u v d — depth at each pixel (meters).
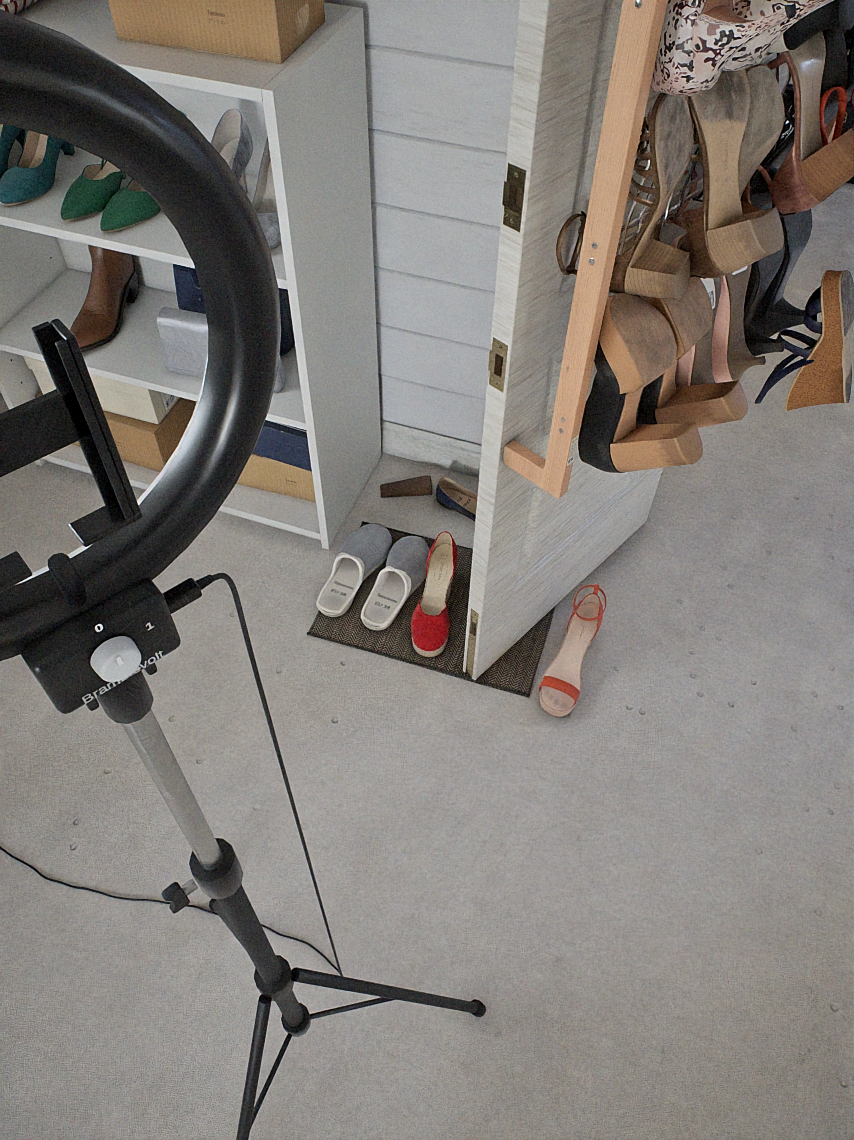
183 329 1.681
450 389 1.961
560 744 1.675
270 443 1.884
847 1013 1.384
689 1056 1.343
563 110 0.901
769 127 0.971
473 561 1.477
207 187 0.311
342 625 1.837
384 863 1.526
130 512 0.384
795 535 2.017
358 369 1.827
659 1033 1.363
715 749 1.672
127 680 0.465
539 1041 1.354
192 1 1.214
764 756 1.663
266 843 1.547
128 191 1.540
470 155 1.533
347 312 1.678
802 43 0.876
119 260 1.840
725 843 1.556
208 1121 1.283
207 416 0.399
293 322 1.492
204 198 0.313
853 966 1.428
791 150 1.010
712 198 0.932
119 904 1.477
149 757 0.536
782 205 1.066
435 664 1.779
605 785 1.623
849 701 1.741
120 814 1.577
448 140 1.526
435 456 2.121
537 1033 1.361
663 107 0.822
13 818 1.570
